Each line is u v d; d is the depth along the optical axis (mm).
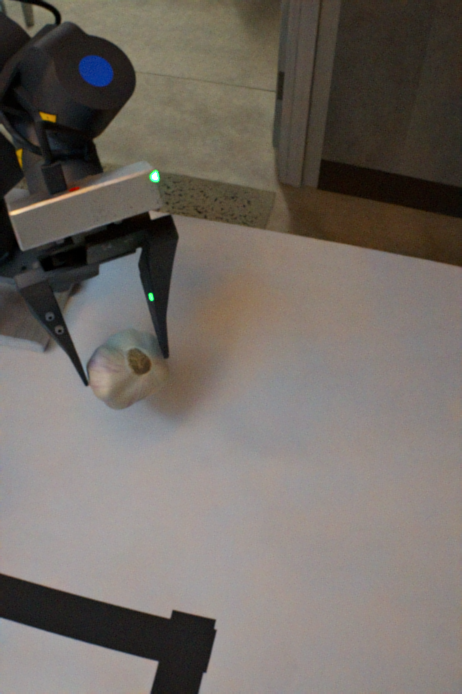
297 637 531
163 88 2151
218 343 683
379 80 1588
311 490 600
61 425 632
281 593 551
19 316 679
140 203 430
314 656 522
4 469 607
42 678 509
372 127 1701
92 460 614
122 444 623
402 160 1759
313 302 711
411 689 507
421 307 710
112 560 564
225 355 676
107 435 627
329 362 672
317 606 545
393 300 714
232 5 2445
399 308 709
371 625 536
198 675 514
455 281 729
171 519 585
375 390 655
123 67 456
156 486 601
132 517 585
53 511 587
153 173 424
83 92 437
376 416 640
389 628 534
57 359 671
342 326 695
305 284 724
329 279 728
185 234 761
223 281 725
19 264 703
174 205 1855
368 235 1810
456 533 578
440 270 737
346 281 727
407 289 722
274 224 1826
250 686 510
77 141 479
